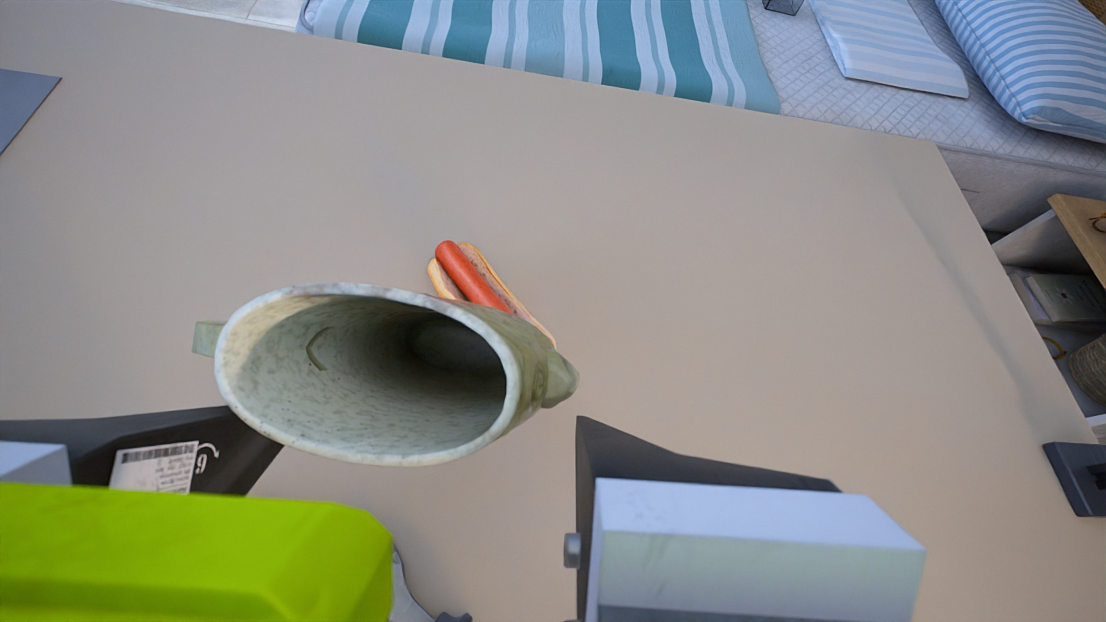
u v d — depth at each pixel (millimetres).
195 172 398
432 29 832
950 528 366
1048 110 961
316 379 124
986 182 1061
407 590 274
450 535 303
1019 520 380
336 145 439
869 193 547
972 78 1131
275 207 396
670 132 535
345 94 473
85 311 328
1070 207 990
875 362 431
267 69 470
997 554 363
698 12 1038
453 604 285
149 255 356
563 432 348
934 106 1037
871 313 459
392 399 138
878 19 1163
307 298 101
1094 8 1261
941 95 1066
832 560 54
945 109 1039
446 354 202
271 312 103
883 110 992
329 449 95
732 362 403
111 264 347
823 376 413
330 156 432
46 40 437
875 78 1028
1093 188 1074
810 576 55
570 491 329
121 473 74
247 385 102
